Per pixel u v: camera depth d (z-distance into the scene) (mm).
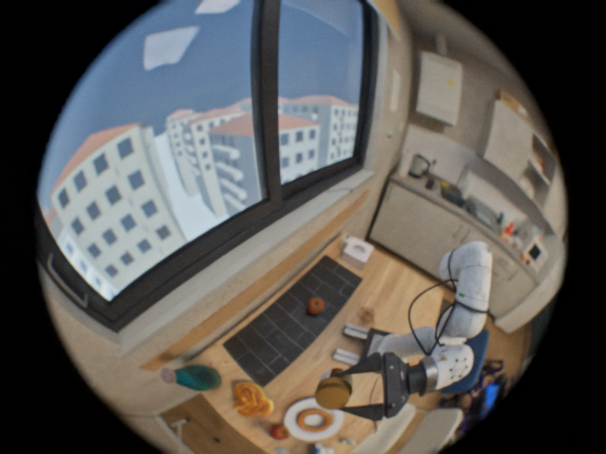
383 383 171
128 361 171
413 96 1073
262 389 366
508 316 540
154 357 264
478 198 1064
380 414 118
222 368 407
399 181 1248
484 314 125
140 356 219
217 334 514
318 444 168
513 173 473
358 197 988
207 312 419
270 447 157
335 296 668
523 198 519
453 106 707
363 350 449
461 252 237
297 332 548
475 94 524
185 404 485
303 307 630
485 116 572
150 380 249
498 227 816
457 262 248
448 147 1111
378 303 633
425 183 1271
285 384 389
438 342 193
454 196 1207
